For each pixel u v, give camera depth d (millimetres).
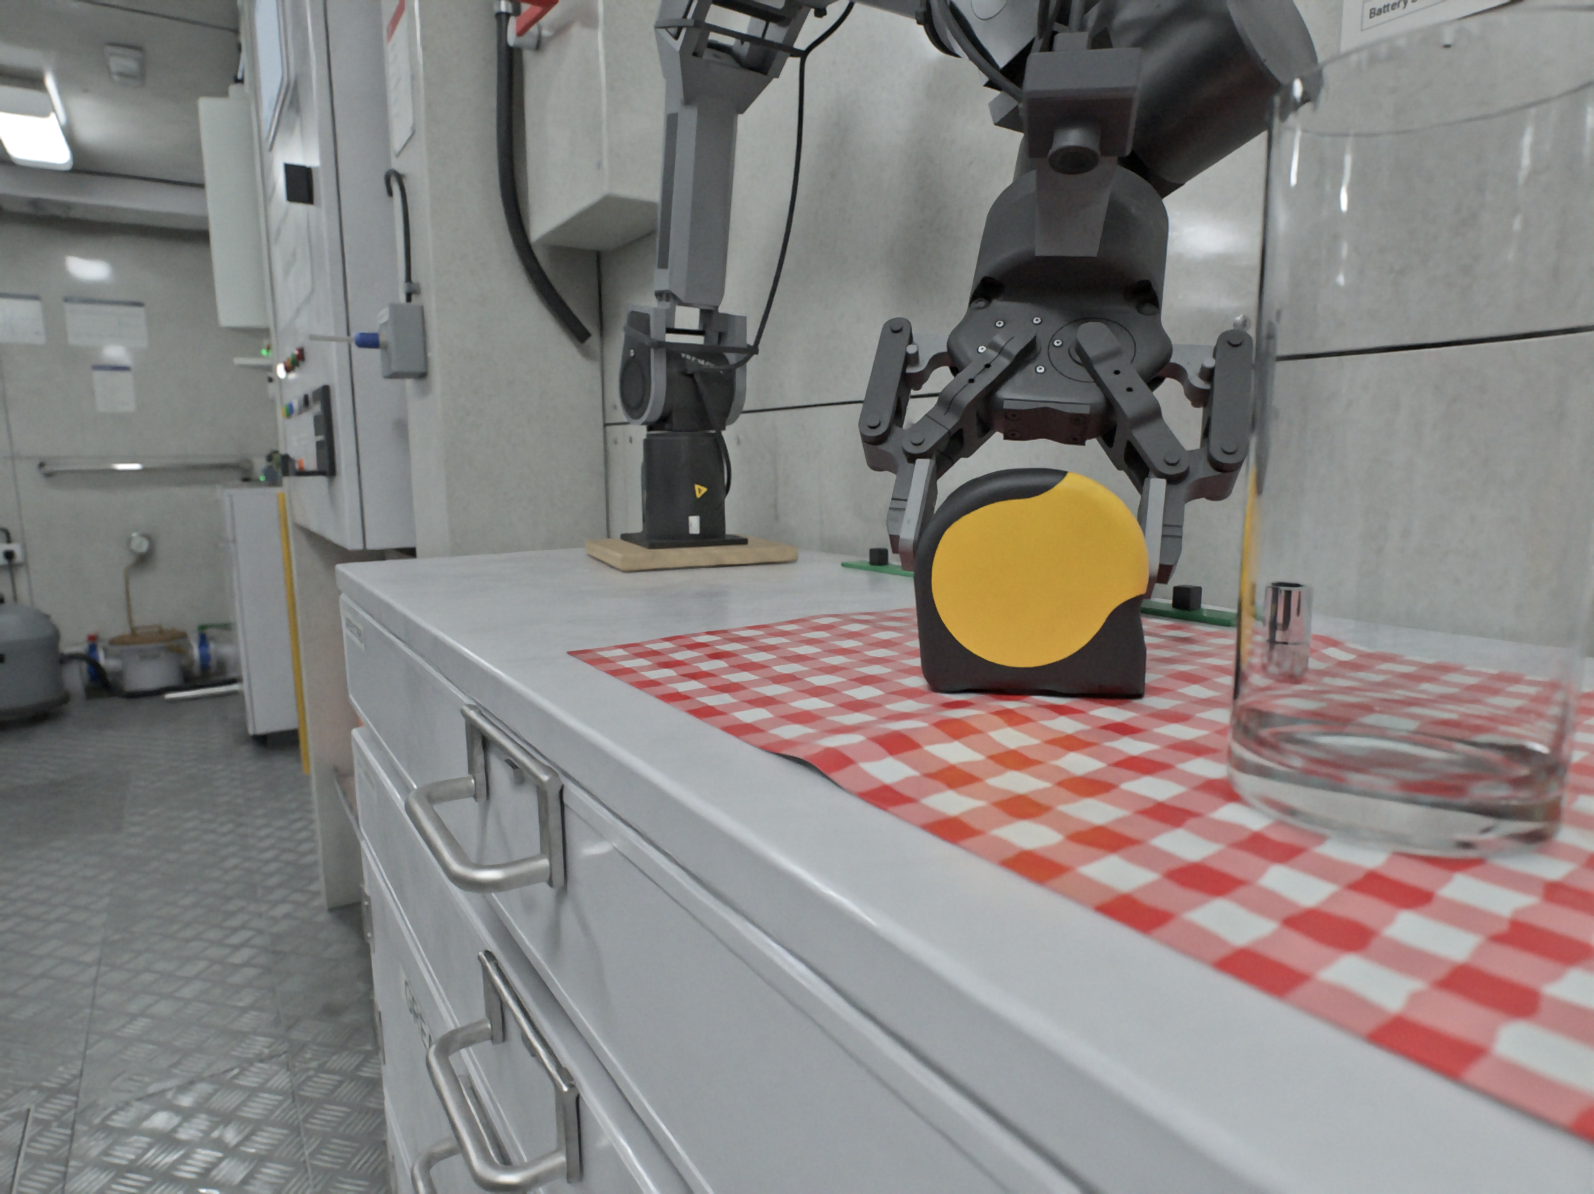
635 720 280
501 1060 409
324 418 1271
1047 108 297
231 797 2742
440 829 325
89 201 3706
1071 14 308
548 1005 360
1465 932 147
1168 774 221
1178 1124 110
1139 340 338
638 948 257
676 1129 246
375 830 679
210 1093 1445
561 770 304
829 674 330
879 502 720
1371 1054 120
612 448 1153
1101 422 335
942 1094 149
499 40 1001
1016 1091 132
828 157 733
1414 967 138
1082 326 336
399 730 551
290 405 1618
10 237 3956
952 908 161
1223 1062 119
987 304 364
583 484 1159
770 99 794
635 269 1051
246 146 1870
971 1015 139
